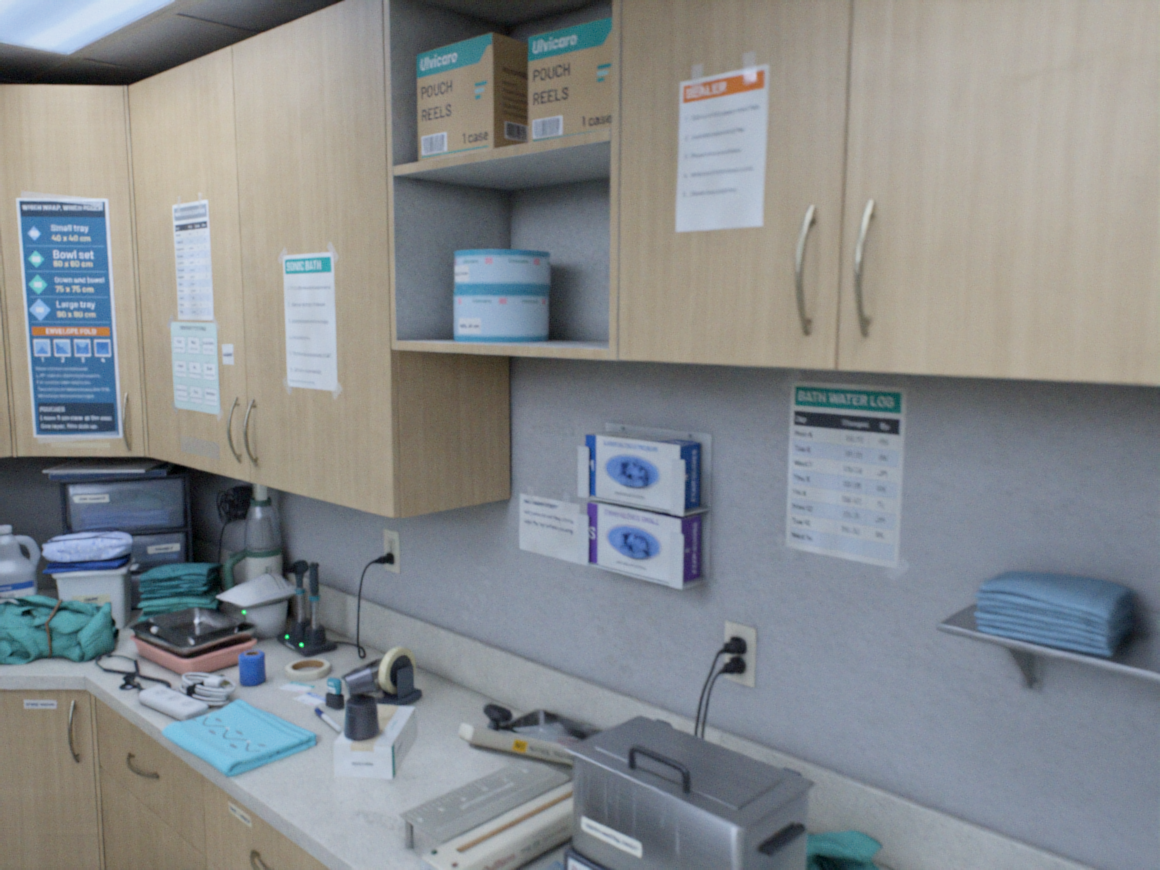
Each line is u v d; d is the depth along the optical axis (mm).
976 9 1091
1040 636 1281
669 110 1401
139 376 2795
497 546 2273
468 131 1771
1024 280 1081
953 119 1120
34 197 2724
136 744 2314
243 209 2301
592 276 1955
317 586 2610
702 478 1827
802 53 1245
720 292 1368
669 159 1409
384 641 2609
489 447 2153
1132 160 998
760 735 1794
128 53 2698
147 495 2965
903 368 1189
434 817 1647
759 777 1381
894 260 1184
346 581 2753
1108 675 1366
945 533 1511
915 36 1142
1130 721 1352
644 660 1980
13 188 2722
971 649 1499
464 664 2371
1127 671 1201
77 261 2749
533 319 1858
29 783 2517
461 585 2383
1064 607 1255
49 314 2768
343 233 2016
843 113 1213
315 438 2170
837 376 1615
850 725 1660
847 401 1606
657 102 1415
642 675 1987
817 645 1691
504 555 2258
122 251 2747
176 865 2208
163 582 2790
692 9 1357
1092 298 1035
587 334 1979
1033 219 1069
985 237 1106
